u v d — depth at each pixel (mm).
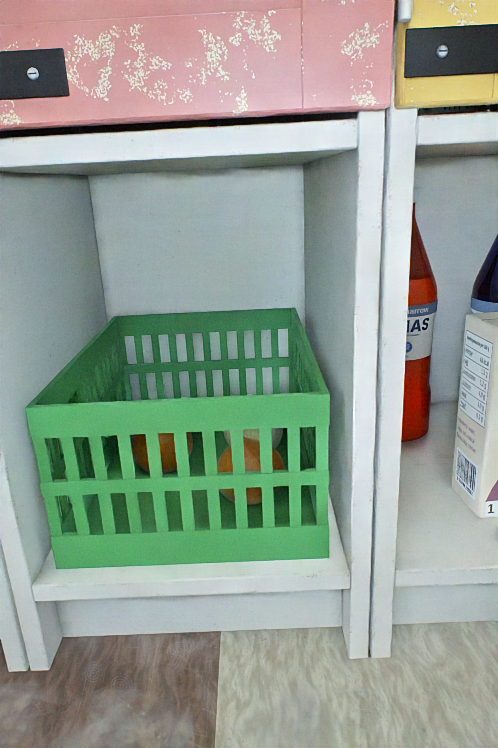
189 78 337
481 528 537
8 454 458
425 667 506
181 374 819
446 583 489
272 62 335
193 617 552
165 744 448
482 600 545
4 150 372
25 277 509
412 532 536
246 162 544
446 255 762
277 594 543
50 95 338
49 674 519
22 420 488
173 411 458
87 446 604
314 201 620
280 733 453
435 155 642
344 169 424
